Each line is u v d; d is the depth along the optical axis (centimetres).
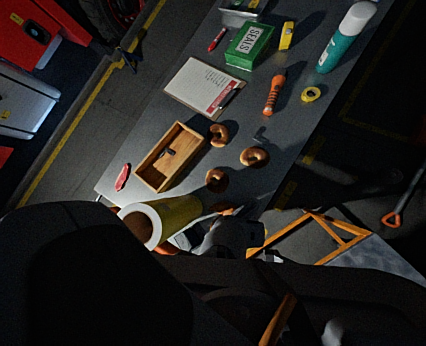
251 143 59.7
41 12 138.2
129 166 69.2
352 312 7.3
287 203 126.3
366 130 122.8
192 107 66.9
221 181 56.8
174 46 174.2
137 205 32.0
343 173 121.5
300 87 59.2
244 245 28.7
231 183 58.9
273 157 57.2
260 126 60.0
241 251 25.9
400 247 107.6
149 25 186.6
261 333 6.1
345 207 117.7
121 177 68.0
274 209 127.6
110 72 187.8
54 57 289.1
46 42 149.3
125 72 183.1
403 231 108.6
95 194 165.4
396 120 119.7
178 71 71.2
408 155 114.7
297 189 126.4
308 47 60.9
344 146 124.2
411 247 106.4
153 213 31.0
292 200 125.9
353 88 129.4
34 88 161.4
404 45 118.9
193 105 66.7
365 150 120.8
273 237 106.4
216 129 60.5
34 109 169.7
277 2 66.7
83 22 181.9
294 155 55.9
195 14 175.1
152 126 70.0
